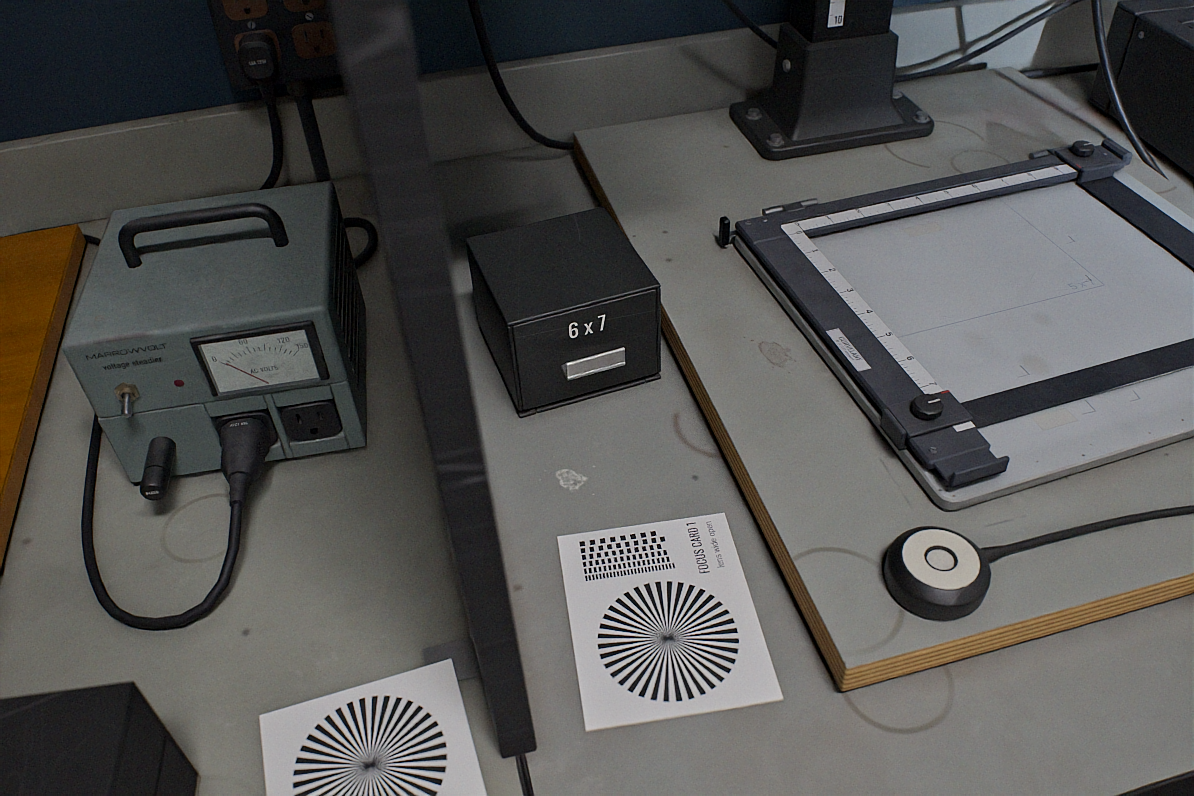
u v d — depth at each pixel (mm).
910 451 551
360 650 514
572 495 590
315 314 546
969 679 485
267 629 526
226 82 827
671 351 687
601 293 607
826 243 710
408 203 260
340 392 586
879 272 681
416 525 577
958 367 603
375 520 581
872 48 801
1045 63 1003
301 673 505
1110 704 471
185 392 565
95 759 377
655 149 849
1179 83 815
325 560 560
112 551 571
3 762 377
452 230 817
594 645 509
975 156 819
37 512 597
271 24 764
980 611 482
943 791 443
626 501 584
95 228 848
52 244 784
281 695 495
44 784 370
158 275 576
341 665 507
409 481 604
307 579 550
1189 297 646
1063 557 504
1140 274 667
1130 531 515
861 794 444
